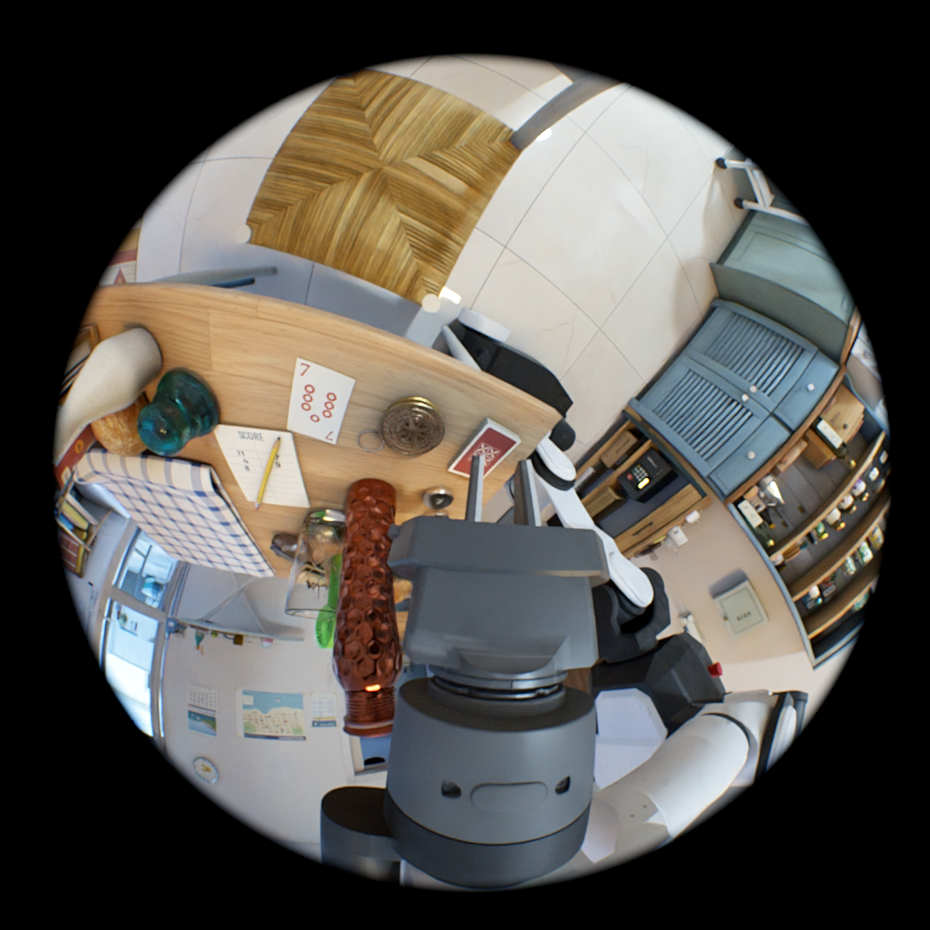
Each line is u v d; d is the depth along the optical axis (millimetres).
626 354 995
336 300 602
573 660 66
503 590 85
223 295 92
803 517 458
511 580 88
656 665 236
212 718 531
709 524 938
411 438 233
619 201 435
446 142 149
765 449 553
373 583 202
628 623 442
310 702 1106
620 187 389
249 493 242
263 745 638
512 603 81
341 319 150
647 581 368
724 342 710
